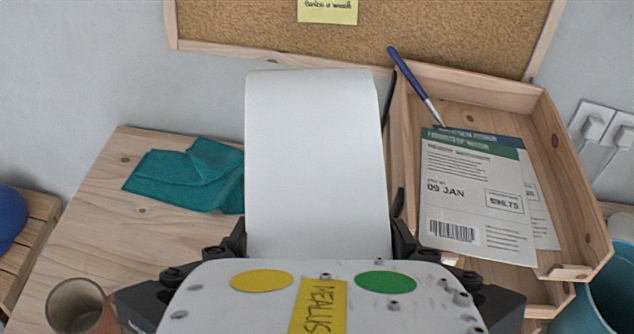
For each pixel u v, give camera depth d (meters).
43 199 1.040
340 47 0.692
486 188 0.544
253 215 0.212
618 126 0.714
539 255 0.476
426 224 0.491
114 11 0.699
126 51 0.753
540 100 0.655
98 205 0.701
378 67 0.703
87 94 0.830
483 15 0.622
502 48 0.653
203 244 0.673
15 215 0.931
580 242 0.482
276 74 0.244
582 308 0.477
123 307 0.152
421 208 0.509
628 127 0.700
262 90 0.233
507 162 0.586
